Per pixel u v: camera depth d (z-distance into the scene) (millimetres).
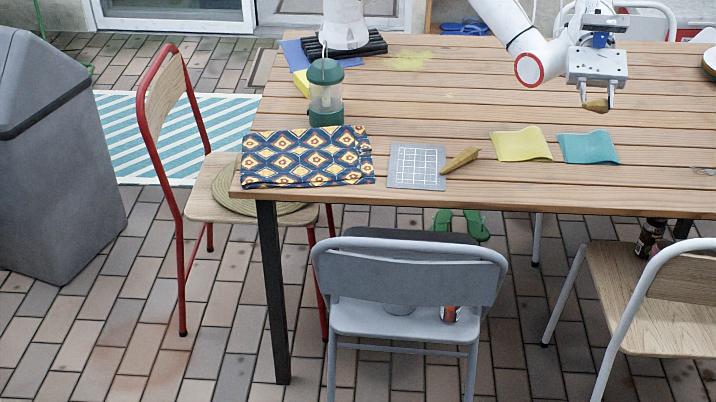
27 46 1913
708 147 1665
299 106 1808
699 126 1736
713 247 1248
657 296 1358
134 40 3807
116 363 2064
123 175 2804
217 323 2189
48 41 3794
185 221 2585
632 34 2315
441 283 1371
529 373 2039
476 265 1342
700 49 2079
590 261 1760
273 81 1921
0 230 2229
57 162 2128
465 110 1794
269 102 1824
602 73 1345
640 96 1854
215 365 2059
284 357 1922
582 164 1604
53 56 2010
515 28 1486
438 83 1908
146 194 2714
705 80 1927
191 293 2292
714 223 2585
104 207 2394
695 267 1297
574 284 2330
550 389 1995
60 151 2129
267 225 1620
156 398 1967
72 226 2263
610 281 1703
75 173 2216
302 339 2139
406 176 1560
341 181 1539
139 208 2645
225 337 2144
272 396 1973
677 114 1782
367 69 1975
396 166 1590
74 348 2108
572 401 1963
